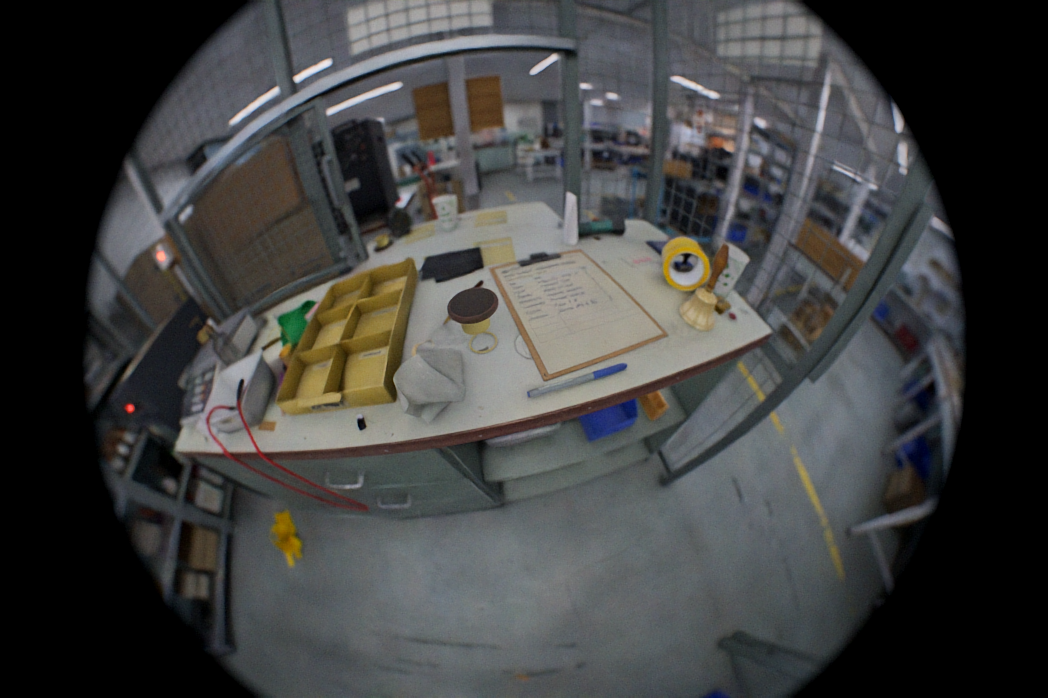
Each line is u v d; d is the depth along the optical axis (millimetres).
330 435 297
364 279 541
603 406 342
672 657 349
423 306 482
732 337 377
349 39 174
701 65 977
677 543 755
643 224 725
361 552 770
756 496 783
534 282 500
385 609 581
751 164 3955
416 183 3304
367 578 678
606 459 1007
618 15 571
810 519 544
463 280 532
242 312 426
